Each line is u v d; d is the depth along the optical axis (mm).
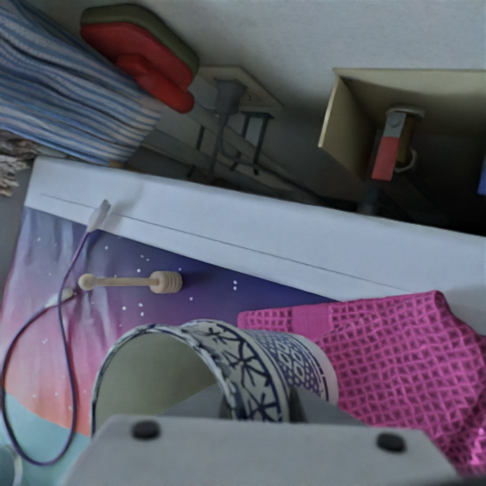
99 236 473
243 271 381
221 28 372
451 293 299
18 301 533
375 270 326
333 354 306
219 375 140
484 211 669
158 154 1258
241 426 96
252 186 766
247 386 149
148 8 367
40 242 522
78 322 479
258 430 94
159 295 425
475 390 260
